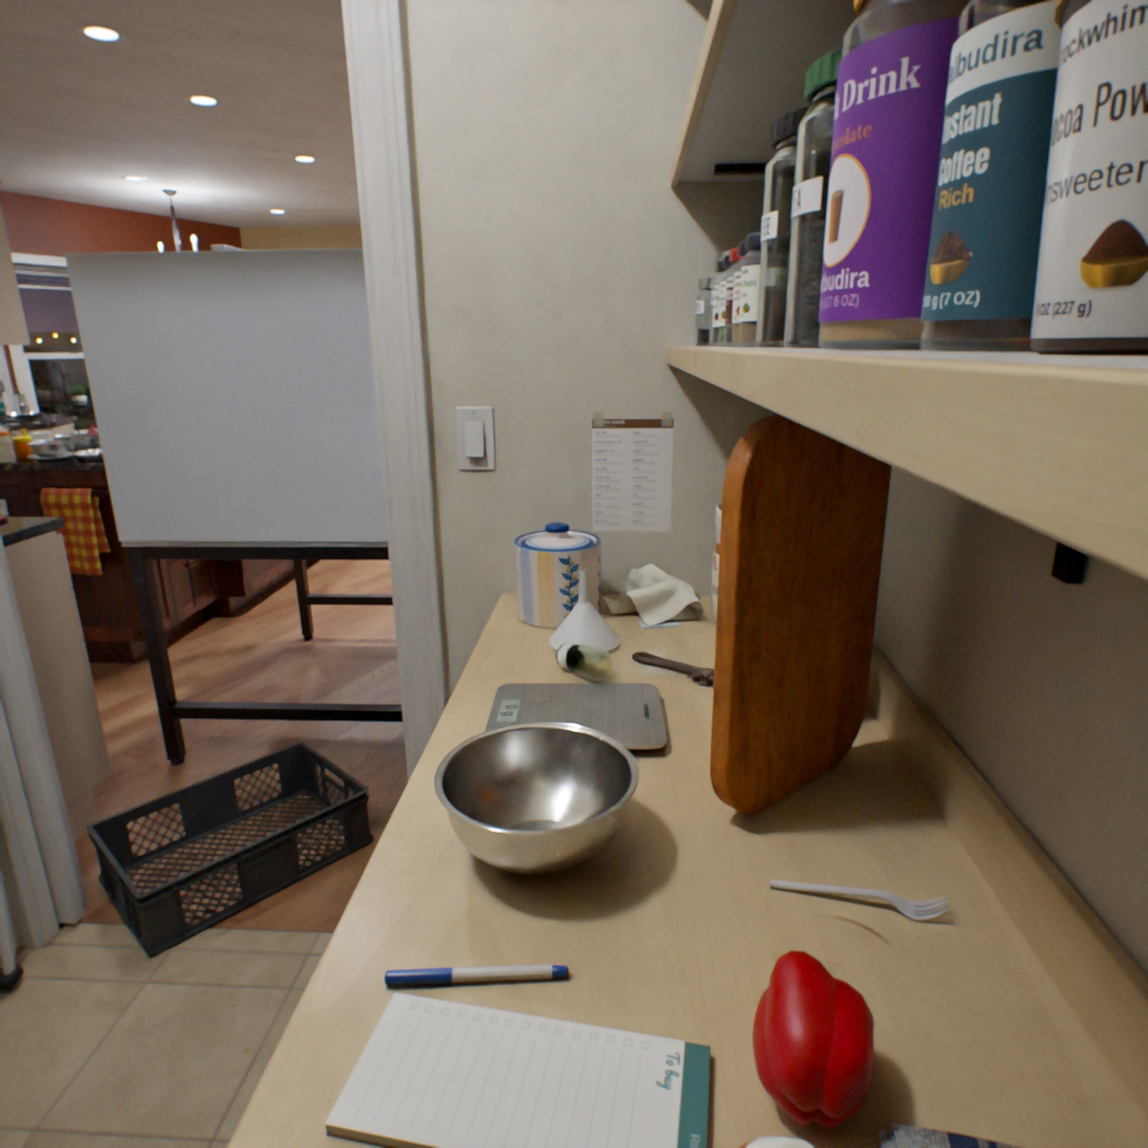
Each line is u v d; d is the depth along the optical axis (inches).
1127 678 20.25
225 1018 63.26
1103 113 7.86
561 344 52.81
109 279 83.18
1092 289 8.25
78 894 73.50
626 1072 19.43
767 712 29.32
